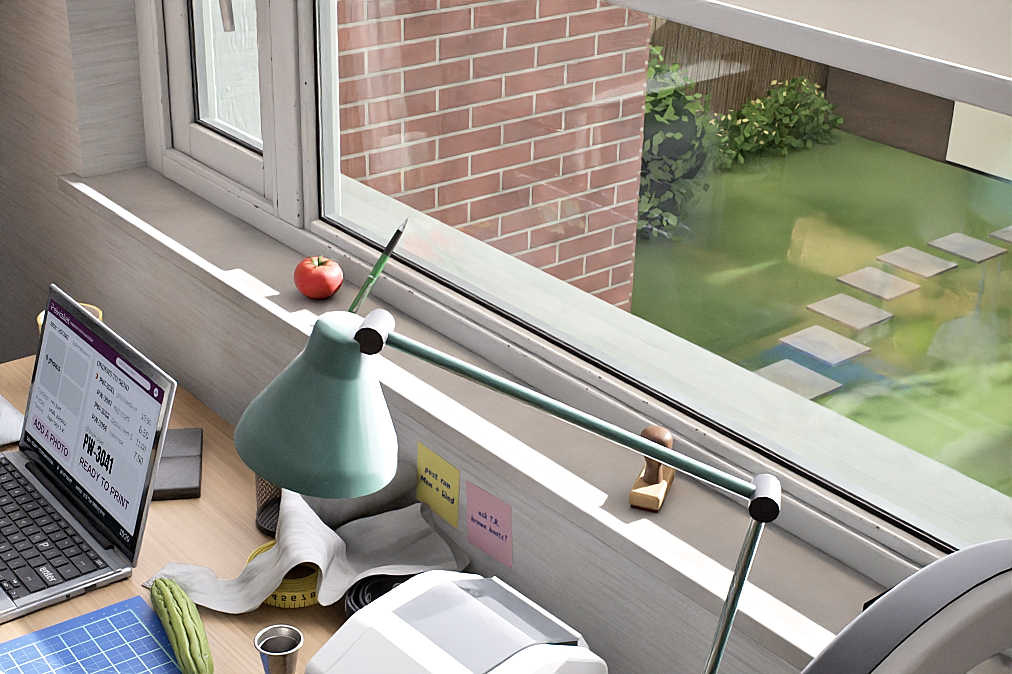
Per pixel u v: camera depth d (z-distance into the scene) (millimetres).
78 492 1684
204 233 2001
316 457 1059
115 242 2157
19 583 1551
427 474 1649
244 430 1085
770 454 1400
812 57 1108
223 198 2079
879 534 1301
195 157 2149
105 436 1640
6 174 2431
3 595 1532
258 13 1909
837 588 1294
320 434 1059
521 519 1531
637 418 1503
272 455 1063
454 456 1599
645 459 1402
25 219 2416
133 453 1593
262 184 2015
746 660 1314
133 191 2140
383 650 1291
